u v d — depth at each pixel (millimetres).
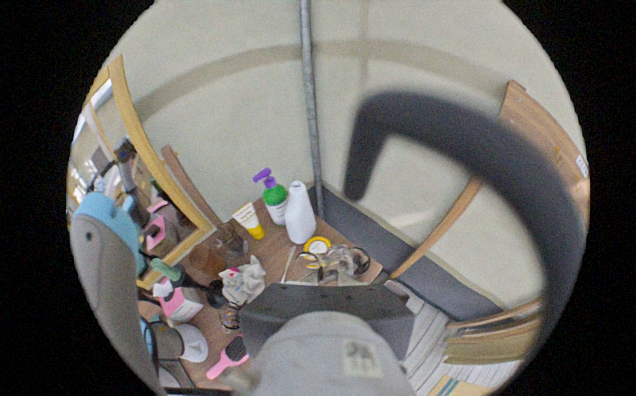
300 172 815
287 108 554
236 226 520
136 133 145
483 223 353
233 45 269
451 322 737
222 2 133
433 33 180
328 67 445
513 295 292
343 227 1082
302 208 396
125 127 114
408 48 252
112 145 99
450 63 208
